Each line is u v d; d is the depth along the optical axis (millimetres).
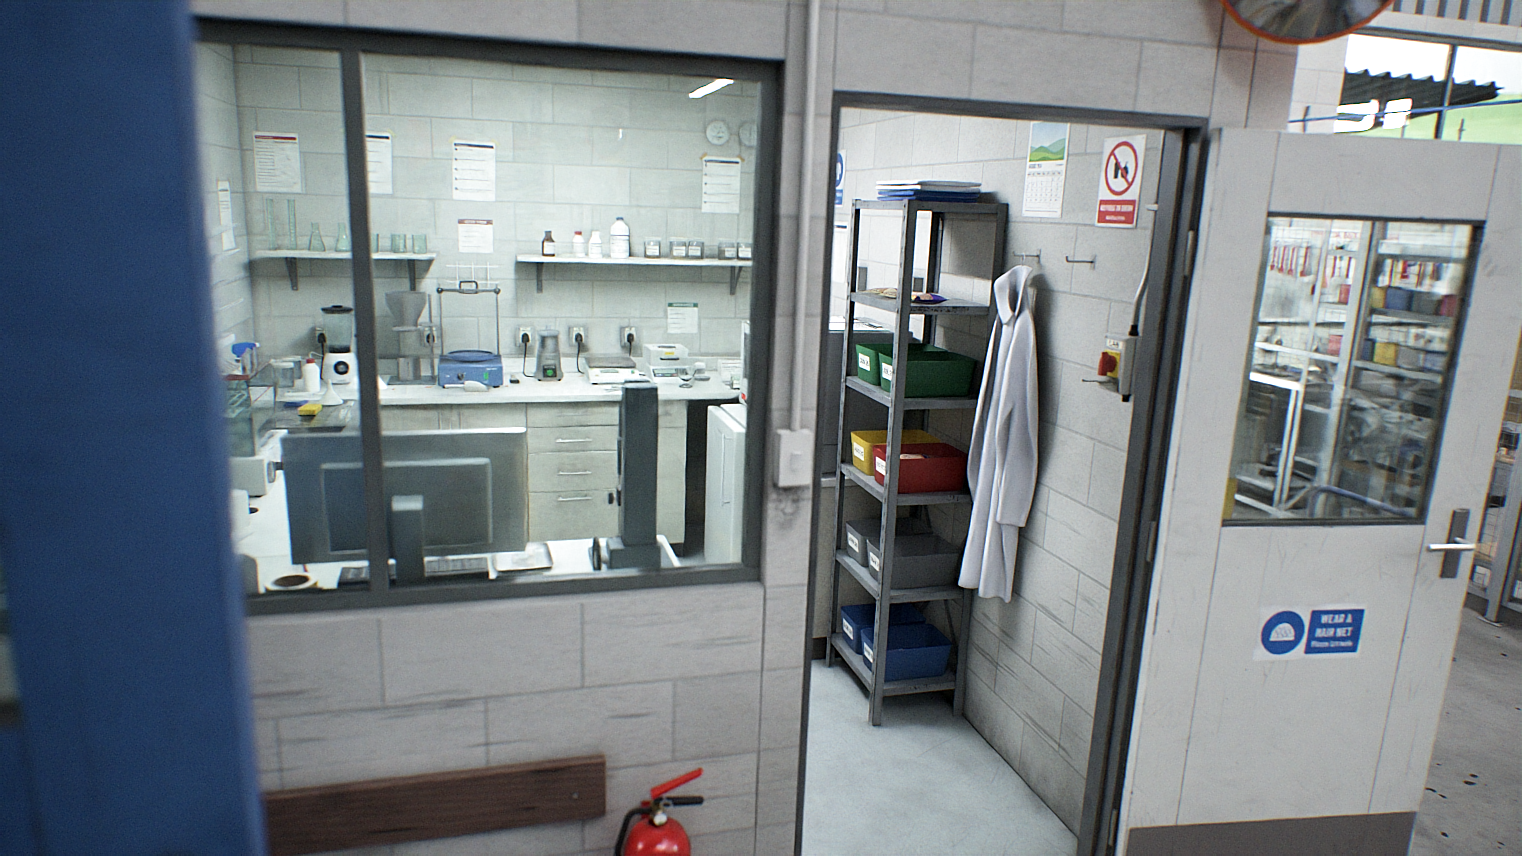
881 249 4242
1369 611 2476
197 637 859
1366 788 2604
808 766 3261
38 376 788
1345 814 2614
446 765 2042
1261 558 2398
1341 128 6471
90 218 770
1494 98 6759
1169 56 2124
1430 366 2366
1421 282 2312
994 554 3192
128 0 741
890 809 3042
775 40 1889
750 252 5289
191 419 818
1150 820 2532
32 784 862
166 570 842
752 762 2242
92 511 819
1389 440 2397
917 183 3206
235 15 1639
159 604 847
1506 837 3003
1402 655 2521
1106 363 2552
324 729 1955
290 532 2096
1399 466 2418
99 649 846
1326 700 2521
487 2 1738
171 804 889
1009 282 3088
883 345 3706
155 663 858
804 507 2131
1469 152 2228
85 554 826
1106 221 2712
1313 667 2492
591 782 2110
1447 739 3577
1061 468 2963
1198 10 2118
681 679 2145
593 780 2111
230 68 4517
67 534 820
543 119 5011
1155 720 2464
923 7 1953
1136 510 2429
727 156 5307
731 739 2213
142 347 798
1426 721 2580
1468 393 2371
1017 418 3063
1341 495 2415
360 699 1961
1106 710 2563
